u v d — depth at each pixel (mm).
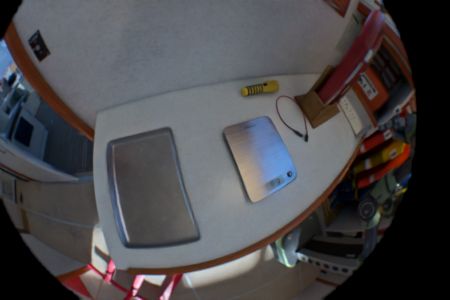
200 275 593
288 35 346
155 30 254
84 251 491
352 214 483
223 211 266
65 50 173
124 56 280
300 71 556
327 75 299
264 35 338
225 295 420
